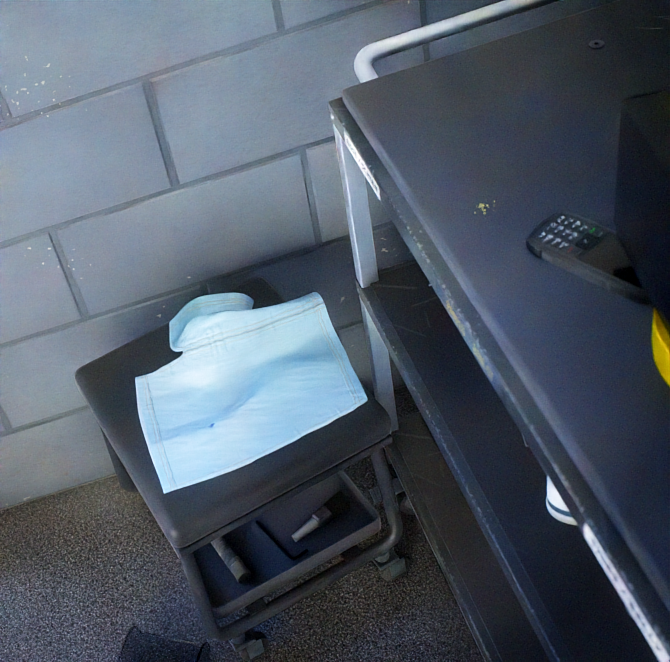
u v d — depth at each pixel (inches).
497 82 48.29
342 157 53.26
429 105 48.36
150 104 60.44
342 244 69.32
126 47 57.78
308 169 65.16
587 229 39.58
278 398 59.90
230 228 66.92
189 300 70.25
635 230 35.41
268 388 60.10
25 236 64.88
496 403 51.15
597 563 44.18
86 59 57.84
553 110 45.89
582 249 38.92
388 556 66.25
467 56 50.29
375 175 47.22
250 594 64.30
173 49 58.33
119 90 59.48
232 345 61.70
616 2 50.31
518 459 48.65
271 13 57.94
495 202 42.77
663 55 46.63
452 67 49.97
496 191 43.21
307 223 67.69
